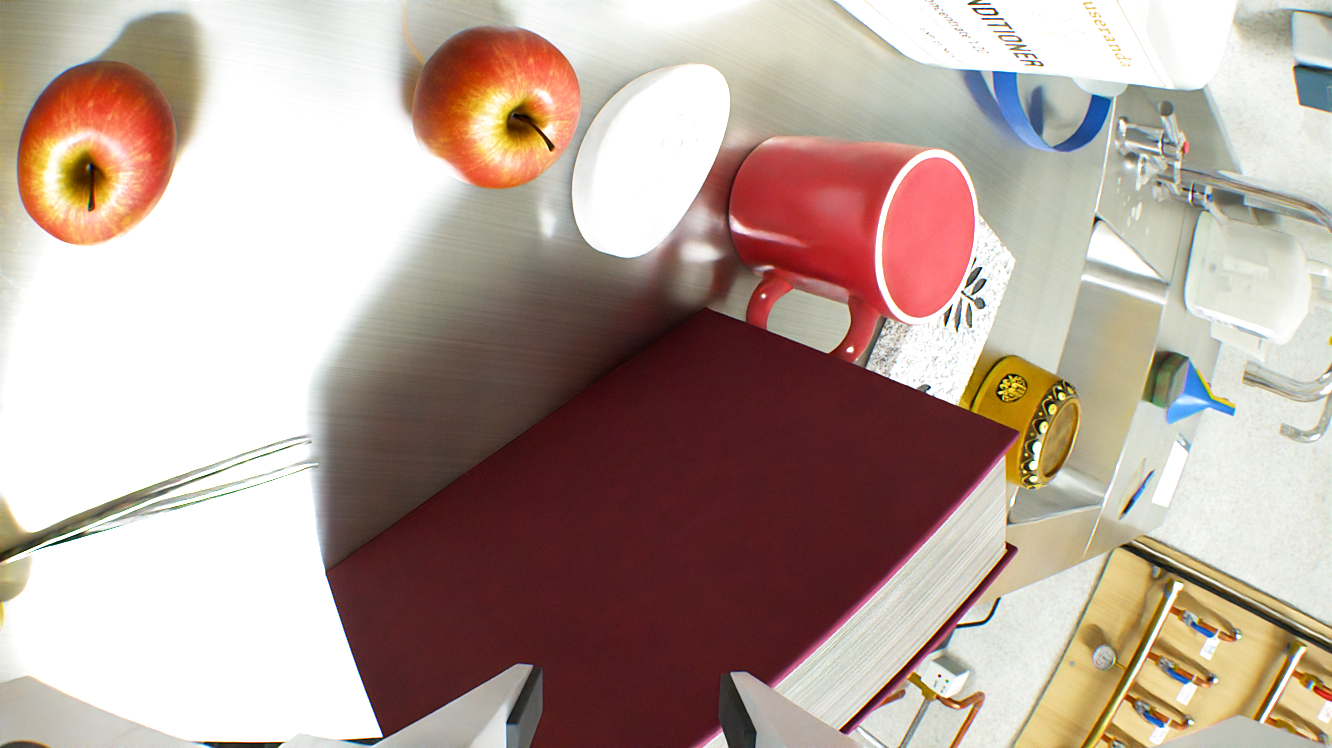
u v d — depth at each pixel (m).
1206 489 1.223
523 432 0.323
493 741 0.089
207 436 0.240
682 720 0.178
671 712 0.181
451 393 0.298
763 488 0.242
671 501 0.252
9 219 0.167
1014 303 0.543
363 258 0.259
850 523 0.215
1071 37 0.264
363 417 0.278
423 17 0.240
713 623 0.202
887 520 0.210
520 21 0.263
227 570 0.258
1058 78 0.502
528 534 0.263
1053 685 1.449
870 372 0.272
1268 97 0.489
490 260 0.290
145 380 0.219
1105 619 1.372
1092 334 0.931
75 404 0.202
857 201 0.281
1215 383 1.229
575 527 0.258
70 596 0.213
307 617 0.286
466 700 0.097
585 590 0.230
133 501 0.223
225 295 0.231
